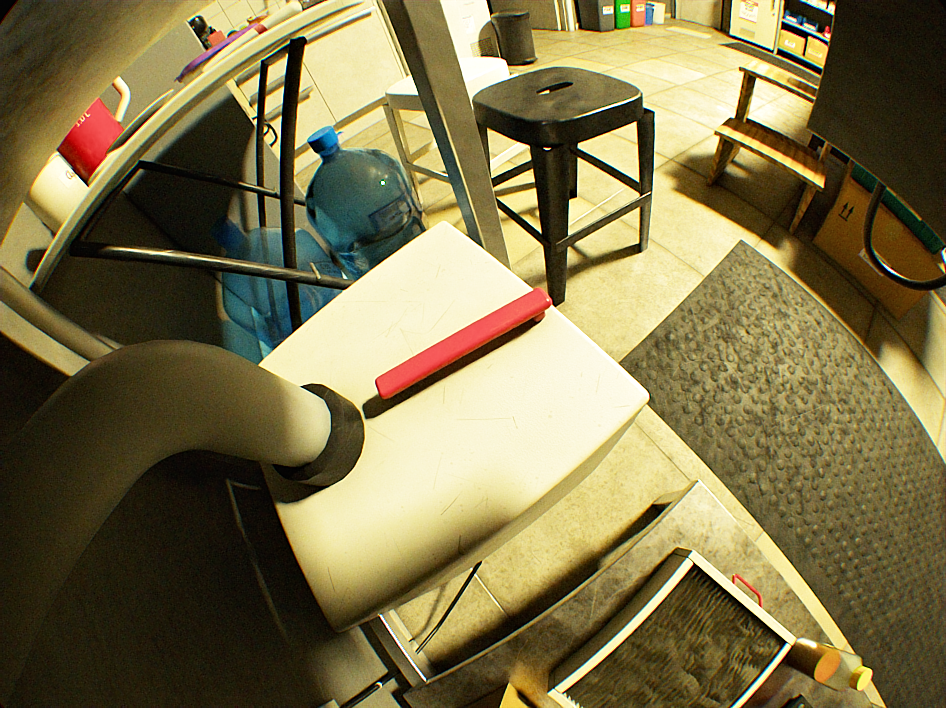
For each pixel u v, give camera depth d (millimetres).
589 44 1835
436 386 258
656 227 858
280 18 221
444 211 1084
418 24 197
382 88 1502
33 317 150
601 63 1565
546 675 324
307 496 240
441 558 200
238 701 180
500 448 225
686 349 683
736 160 929
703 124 1070
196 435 131
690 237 817
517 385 243
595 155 1068
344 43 1178
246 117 612
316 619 398
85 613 103
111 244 250
